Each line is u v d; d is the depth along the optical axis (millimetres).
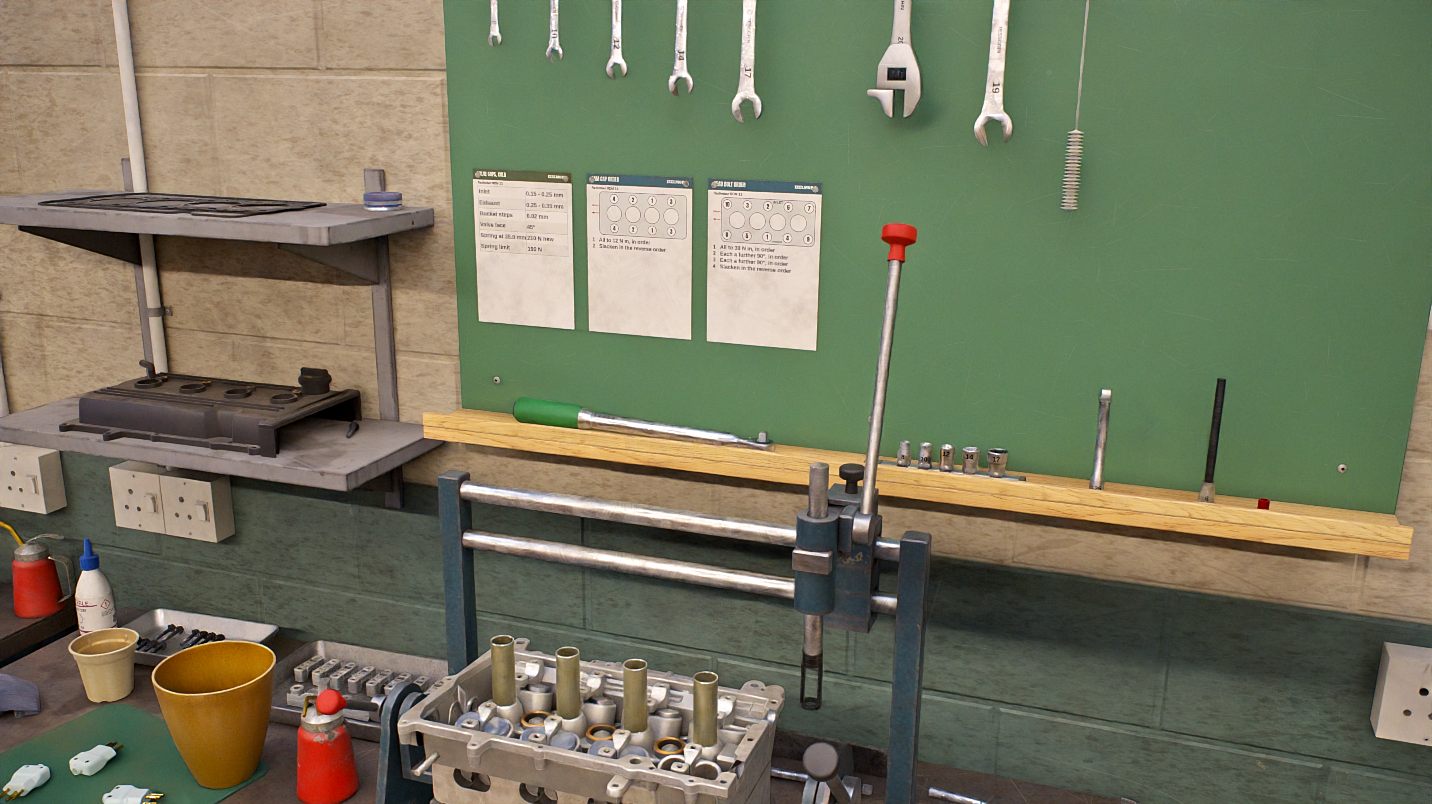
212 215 1564
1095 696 1568
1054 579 1547
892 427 1537
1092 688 1567
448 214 1712
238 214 1595
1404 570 1403
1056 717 1596
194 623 1998
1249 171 1325
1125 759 1575
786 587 1397
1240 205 1336
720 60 1492
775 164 1502
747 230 1534
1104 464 1458
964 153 1422
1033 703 1599
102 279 1957
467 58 1607
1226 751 1527
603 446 1571
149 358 1949
